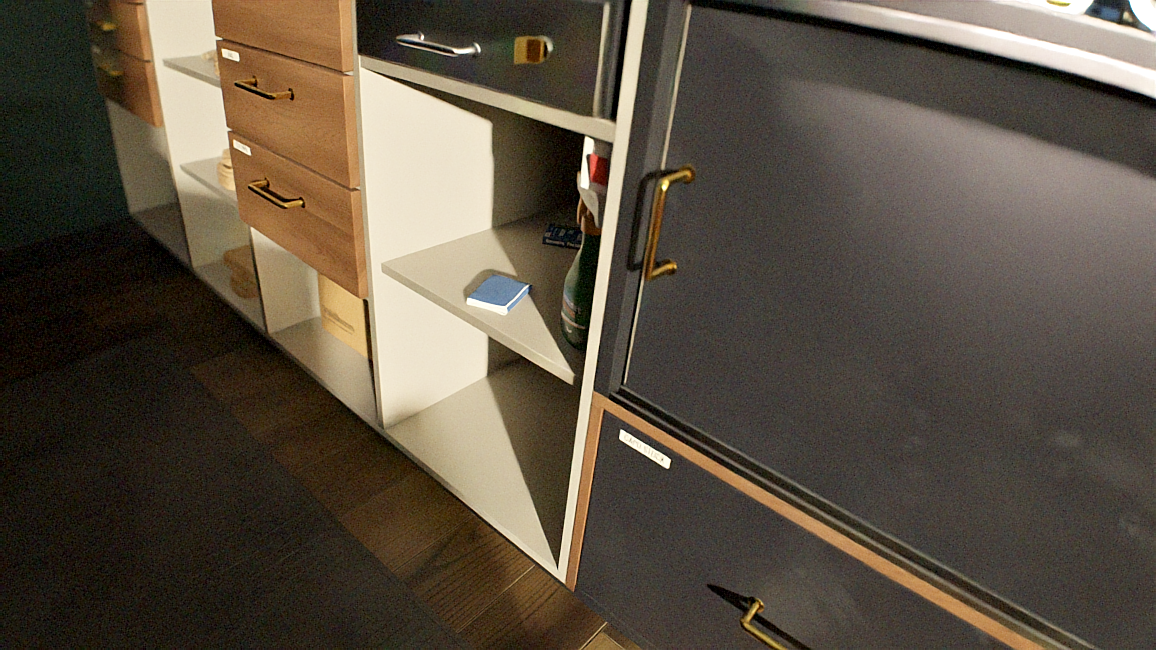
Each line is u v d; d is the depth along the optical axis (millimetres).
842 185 511
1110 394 426
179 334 1562
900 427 547
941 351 502
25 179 1656
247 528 1073
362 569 1031
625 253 653
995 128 423
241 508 1109
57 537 991
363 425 1346
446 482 1090
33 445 1161
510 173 1165
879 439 564
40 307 1596
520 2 615
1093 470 449
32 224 1717
